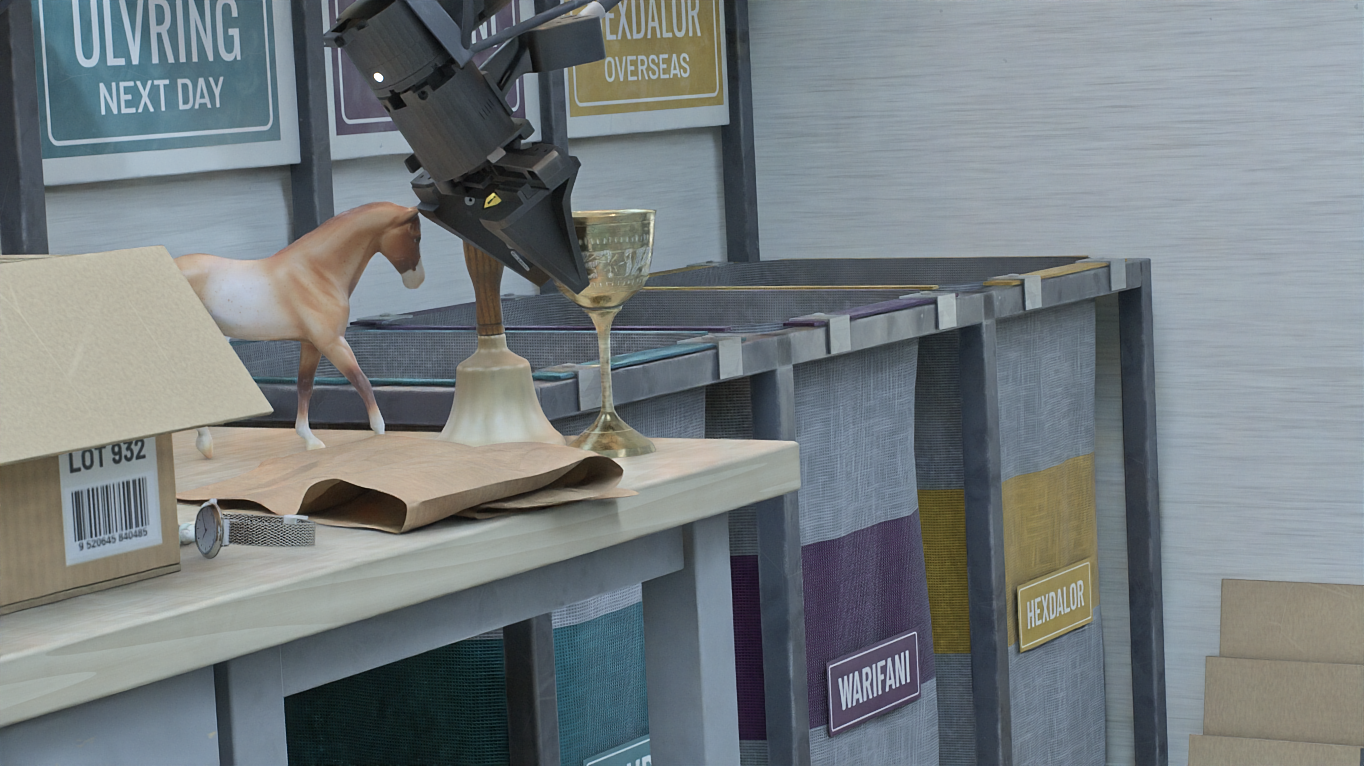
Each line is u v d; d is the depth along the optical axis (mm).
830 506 2481
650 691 1878
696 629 1856
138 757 1415
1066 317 2860
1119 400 3011
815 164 3153
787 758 2373
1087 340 2901
